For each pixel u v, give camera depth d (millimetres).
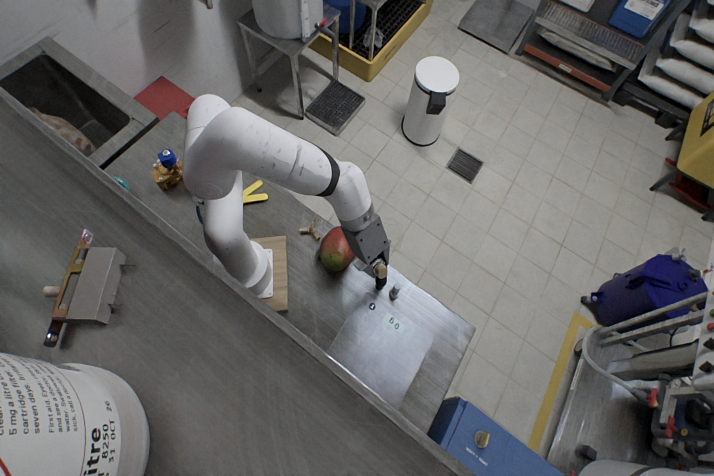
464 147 2296
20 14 1220
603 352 1639
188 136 535
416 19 2620
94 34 1445
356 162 2194
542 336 1820
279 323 211
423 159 2235
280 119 2295
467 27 2710
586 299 1868
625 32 2229
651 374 1363
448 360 903
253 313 224
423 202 2105
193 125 538
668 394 1180
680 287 1517
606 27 2252
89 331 214
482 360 1752
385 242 733
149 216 234
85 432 140
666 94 2387
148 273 230
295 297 945
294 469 191
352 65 2436
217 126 468
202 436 195
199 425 197
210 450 192
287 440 197
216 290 229
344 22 2357
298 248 1003
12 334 210
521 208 2131
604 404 1546
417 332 901
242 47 2171
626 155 2354
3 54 1233
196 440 194
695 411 1384
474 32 2704
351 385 199
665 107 2398
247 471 190
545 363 1765
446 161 2240
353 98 2347
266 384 208
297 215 1045
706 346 1028
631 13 2143
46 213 243
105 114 1343
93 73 1221
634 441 1493
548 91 2555
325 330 914
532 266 1978
